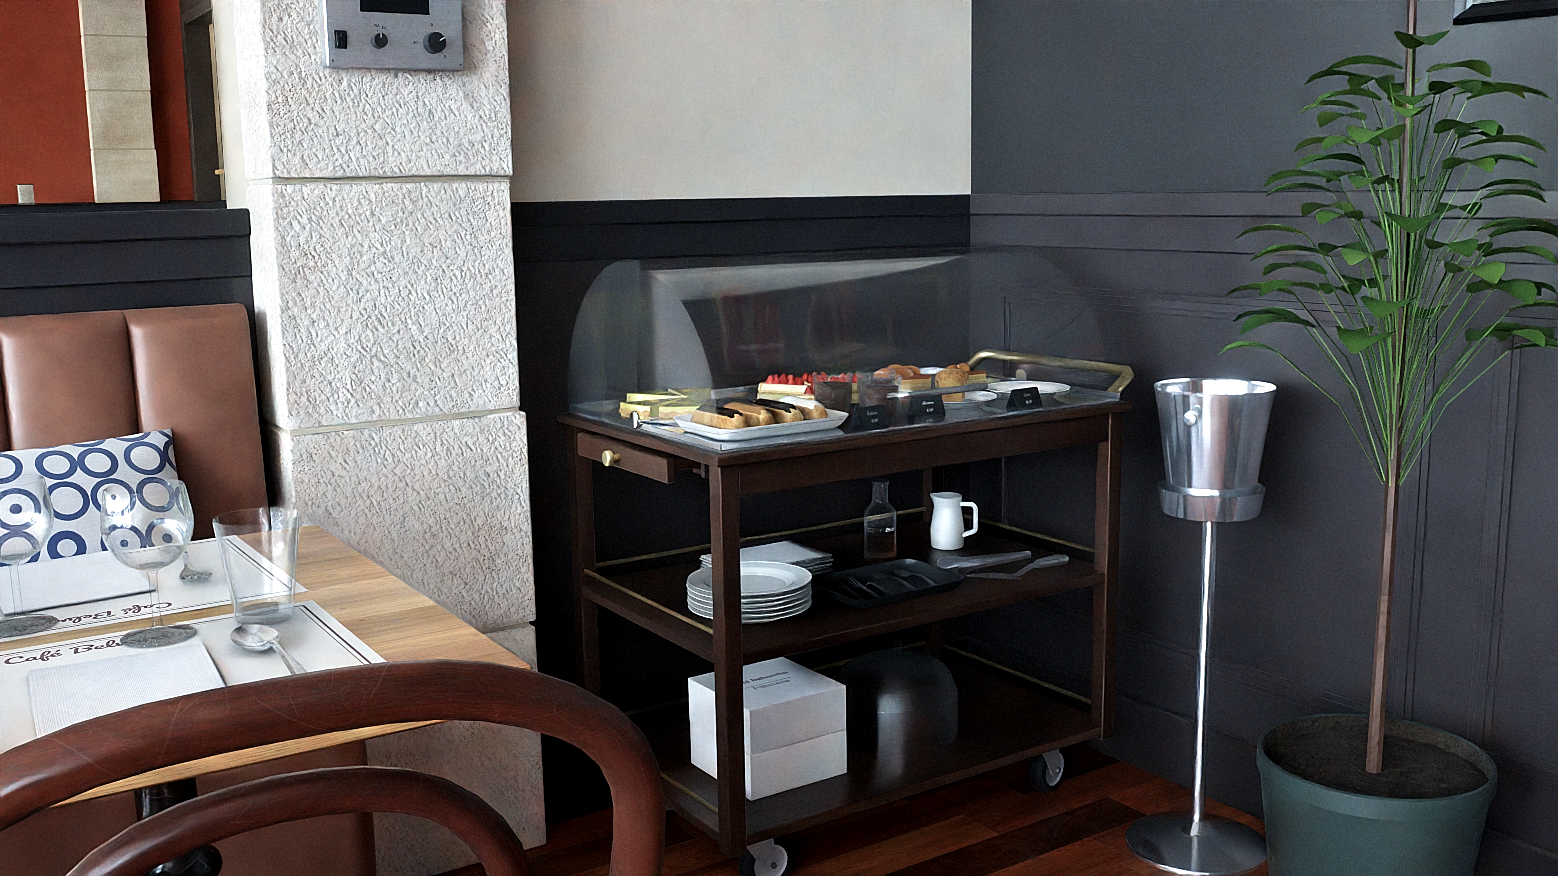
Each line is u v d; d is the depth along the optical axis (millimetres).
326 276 2195
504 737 2464
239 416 2177
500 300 2361
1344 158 1864
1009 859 2463
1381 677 2004
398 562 2319
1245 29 2454
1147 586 2791
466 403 2352
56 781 599
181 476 2130
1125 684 2869
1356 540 2380
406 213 2253
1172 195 2599
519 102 2496
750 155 2775
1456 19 2108
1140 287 2723
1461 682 2243
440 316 2307
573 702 730
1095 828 2577
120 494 1987
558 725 726
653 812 784
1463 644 2234
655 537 2771
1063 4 2808
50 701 1086
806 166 2851
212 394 2151
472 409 2360
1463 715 2246
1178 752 2746
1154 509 2754
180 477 2129
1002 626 3168
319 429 2225
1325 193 2328
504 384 2385
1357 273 2324
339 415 2236
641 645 2785
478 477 2377
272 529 2344
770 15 2757
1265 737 2117
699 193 2723
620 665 2765
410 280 2271
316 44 2131
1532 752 2153
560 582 2668
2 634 1274
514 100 2490
